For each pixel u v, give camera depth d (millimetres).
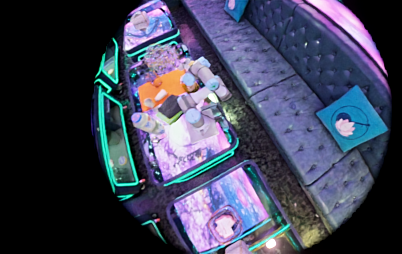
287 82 1364
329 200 943
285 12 1225
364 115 878
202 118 841
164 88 1097
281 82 1364
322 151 1102
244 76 1376
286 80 1371
